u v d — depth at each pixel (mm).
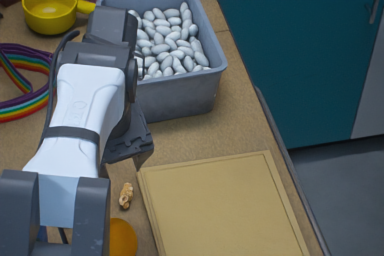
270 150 1410
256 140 1423
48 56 1479
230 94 1489
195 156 1395
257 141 1422
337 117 2418
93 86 878
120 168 1372
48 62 1472
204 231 1284
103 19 1005
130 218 1310
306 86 2299
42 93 1428
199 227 1289
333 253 2341
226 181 1348
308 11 2114
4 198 745
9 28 1575
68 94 867
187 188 1336
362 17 2171
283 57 2204
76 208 744
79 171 769
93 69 903
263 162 1376
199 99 1422
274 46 2169
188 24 1489
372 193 2482
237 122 1447
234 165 1369
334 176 2517
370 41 2237
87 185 749
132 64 938
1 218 748
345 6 2131
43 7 1602
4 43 1494
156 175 1350
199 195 1328
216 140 1419
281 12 2095
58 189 771
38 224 786
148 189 1332
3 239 751
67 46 935
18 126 1421
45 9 1603
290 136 2427
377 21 2193
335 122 2431
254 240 1277
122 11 1008
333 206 2446
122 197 1314
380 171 2537
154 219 1296
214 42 1415
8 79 1491
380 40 2243
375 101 2408
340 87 2333
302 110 2363
